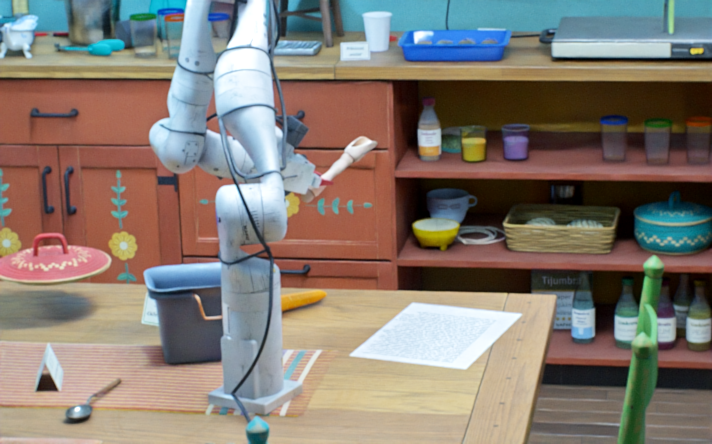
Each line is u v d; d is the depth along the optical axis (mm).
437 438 2961
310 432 2999
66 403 3142
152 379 3239
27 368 3308
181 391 3180
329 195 5197
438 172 5124
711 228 5184
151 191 5280
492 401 3102
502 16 5469
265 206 3016
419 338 3400
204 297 3265
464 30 5236
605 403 5148
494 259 5178
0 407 3141
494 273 5659
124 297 3674
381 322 3490
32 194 5341
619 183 5526
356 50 5146
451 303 3582
